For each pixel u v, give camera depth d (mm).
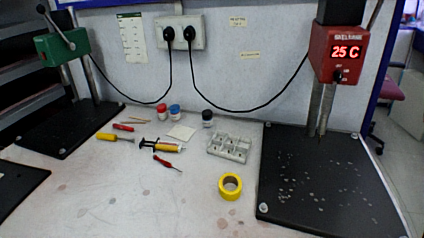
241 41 585
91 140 637
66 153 572
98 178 498
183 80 707
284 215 367
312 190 405
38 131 677
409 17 1987
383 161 1591
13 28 674
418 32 1789
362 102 535
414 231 1117
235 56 609
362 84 519
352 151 486
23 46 953
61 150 567
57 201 448
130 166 526
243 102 660
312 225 347
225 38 598
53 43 602
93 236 376
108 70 814
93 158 563
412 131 1790
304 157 483
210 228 374
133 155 562
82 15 750
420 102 1698
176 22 595
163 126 672
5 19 926
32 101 771
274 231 359
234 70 627
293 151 504
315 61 402
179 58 678
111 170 519
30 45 930
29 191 468
